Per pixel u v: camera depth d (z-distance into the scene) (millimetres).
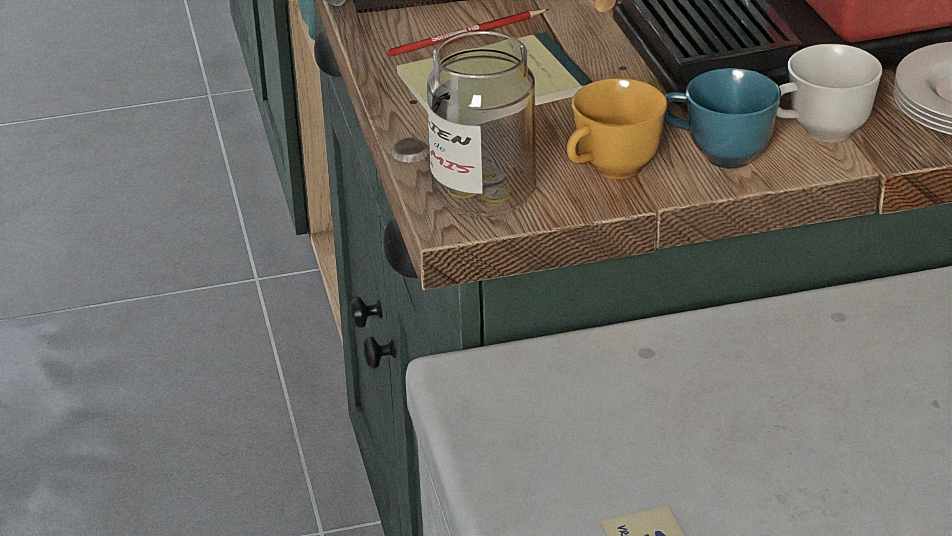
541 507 1313
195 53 3601
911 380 1416
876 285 1515
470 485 1333
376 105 1667
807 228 1592
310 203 2875
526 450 1362
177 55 3597
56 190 3222
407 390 1456
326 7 1822
